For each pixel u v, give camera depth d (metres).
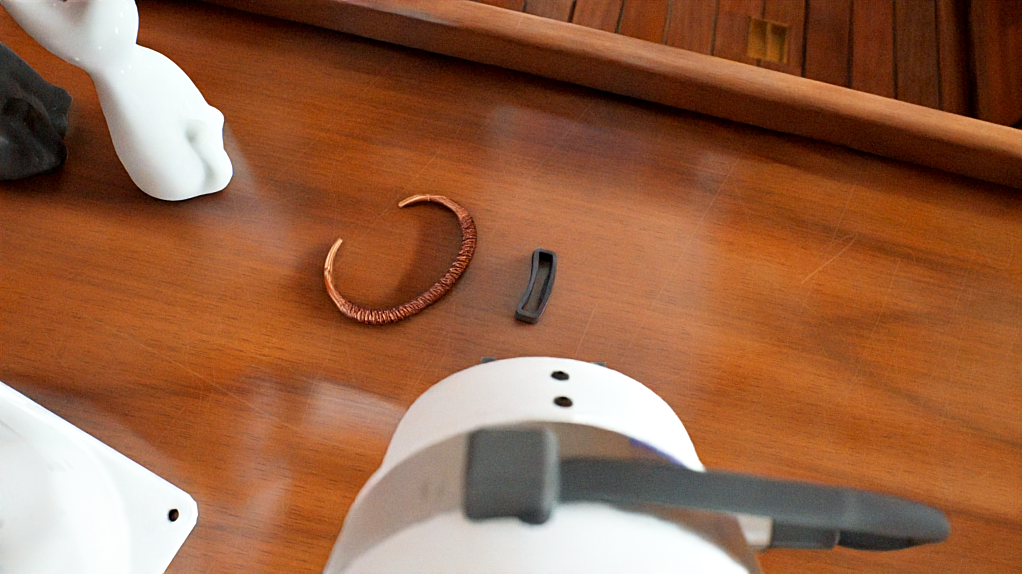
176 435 0.248
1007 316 0.296
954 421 0.276
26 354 0.254
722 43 1.449
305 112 0.303
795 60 1.450
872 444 0.269
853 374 0.279
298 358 0.262
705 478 0.084
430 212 0.290
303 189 0.289
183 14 0.317
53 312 0.260
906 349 0.286
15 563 0.172
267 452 0.248
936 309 0.294
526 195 0.297
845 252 0.300
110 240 0.273
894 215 0.310
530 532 0.080
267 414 0.253
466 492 0.081
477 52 0.309
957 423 0.275
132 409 0.250
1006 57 1.243
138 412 0.250
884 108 0.294
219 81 0.305
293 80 0.309
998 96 1.242
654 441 0.108
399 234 0.285
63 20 0.193
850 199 0.311
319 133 0.300
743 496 0.084
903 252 0.303
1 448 0.190
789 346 0.282
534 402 0.135
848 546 0.136
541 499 0.080
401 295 0.275
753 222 0.302
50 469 0.205
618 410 0.138
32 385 0.250
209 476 0.244
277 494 0.243
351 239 0.282
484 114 0.311
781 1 1.510
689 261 0.292
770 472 0.262
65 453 0.222
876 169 0.318
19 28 0.307
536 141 0.308
